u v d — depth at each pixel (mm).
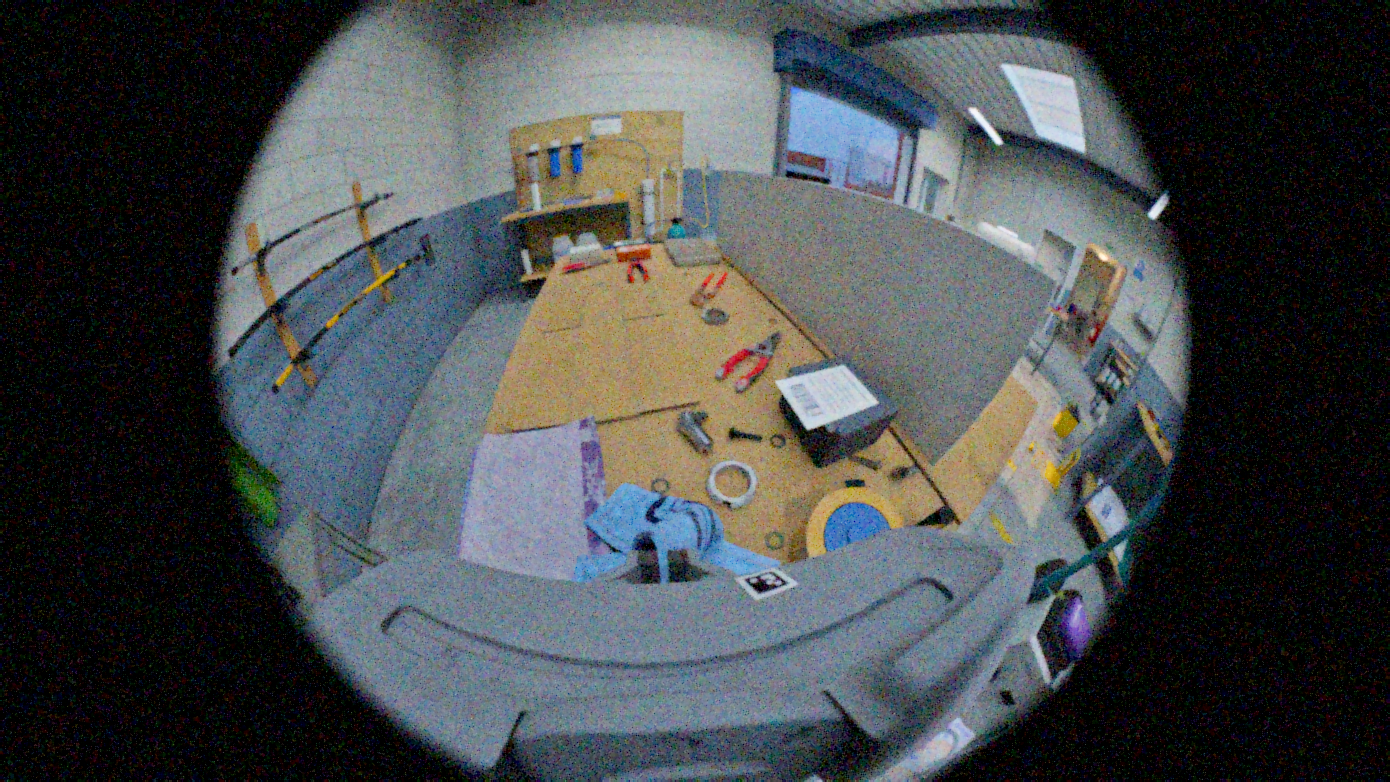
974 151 2925
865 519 199
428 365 1455
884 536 74
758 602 54
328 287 472
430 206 1367
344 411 571
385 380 957
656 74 1796
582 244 2320
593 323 547
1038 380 1543
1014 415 334
